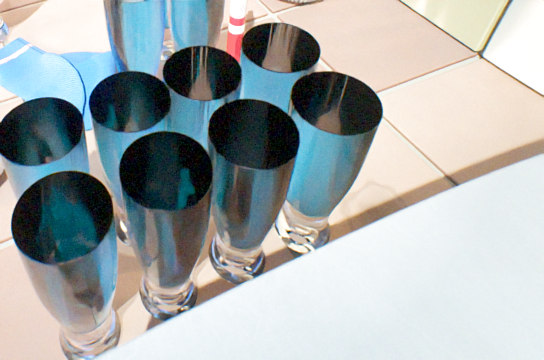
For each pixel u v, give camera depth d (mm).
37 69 584
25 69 587
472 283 123
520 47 531
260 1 671
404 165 476
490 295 121
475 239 130
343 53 588
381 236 131
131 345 115
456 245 129
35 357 373
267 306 120
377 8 645
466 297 121
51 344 378
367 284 123
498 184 141
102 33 633
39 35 636
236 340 115
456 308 119
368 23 624
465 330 116
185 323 118
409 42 597
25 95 550
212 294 398
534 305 121
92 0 685
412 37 603
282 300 120
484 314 119
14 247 433
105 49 611
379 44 596
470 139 496
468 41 579
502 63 553
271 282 123
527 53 528
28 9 676
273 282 123
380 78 557
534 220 134
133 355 114
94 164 490
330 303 120
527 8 515
